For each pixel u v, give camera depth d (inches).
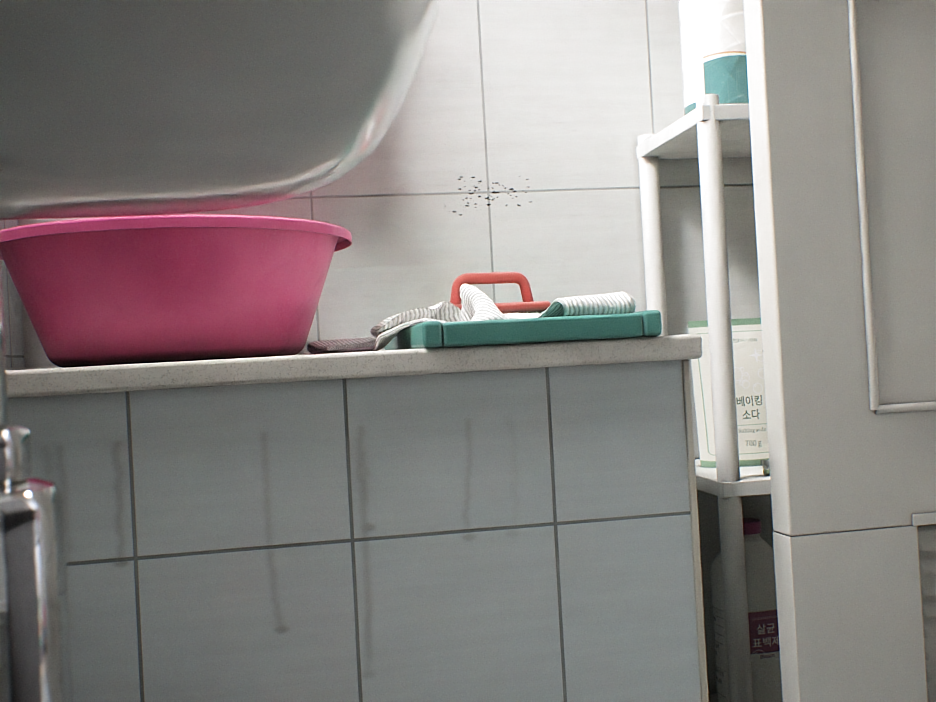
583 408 40.39
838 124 41.00
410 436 39.30
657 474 40.81
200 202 18.57
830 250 40.83
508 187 58.02
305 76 11.12
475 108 57.81
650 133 59.39
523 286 50.17
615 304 40.96
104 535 37.49
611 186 58.97
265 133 13.40
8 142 12.69
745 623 49.30
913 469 41.33
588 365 40.45
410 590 39.20
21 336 53.49
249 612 38.25
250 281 41.42
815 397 40.58
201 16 8.97
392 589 39.09
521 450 39.97
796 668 40.30
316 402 38.77
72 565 37.30
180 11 8.81
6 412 13.60
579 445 40.33
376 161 56.88
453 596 39.45
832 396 40.72
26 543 12.89
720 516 49.66
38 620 13.00
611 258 58.89
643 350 40.20
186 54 9.84
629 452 40.65
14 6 8.37
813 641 40.36
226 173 15.75
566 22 58.72
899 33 41.59
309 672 38.55
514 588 39.83
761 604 52.80
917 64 41.72
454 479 39.54
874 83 41.33
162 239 39.39
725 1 52.36
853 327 40.95
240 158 14.75
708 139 49.45
